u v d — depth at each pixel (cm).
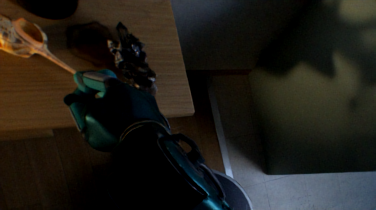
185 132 112.9
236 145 124.9
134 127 22.8
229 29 83.0
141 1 39.0
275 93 107.6
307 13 78.7
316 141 88.8
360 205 167.2
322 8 72.6
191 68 107.7
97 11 36.1
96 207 95.9
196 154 18.9
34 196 87.3
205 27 78.9
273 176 134.8
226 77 123.3
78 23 35.0
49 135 41.6
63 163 91.4
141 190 16.0
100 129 23.5
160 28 40.2
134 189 16.0
